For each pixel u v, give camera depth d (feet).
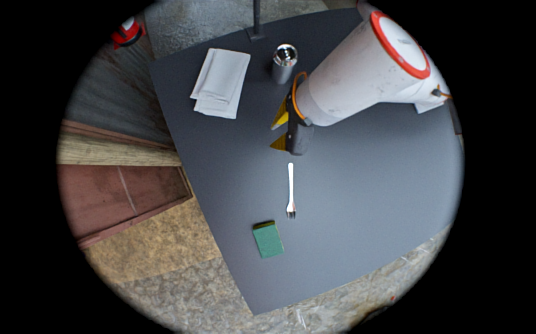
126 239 4.213
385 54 0.386
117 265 4.179
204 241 4.251
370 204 1.790
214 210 1.762
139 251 4.209
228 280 4.266
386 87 0.469
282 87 1.816
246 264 1.748
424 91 0.546
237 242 1.755
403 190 1.801
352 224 1.780
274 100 1.809
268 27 1.838
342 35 1.851
